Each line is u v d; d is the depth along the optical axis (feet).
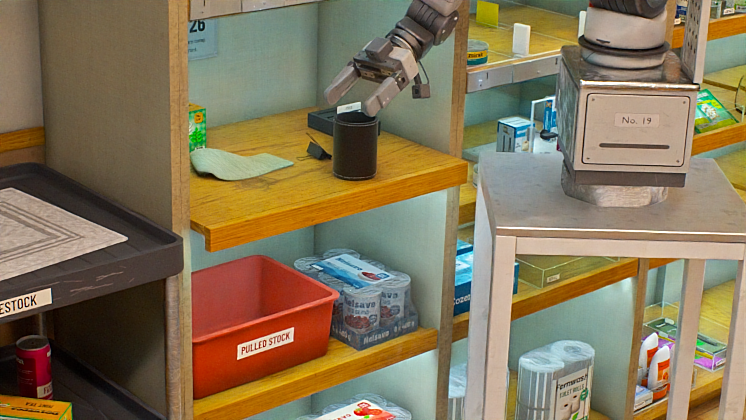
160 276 7.406
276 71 9.785
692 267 9.455
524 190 8.614
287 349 8.989
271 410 10.658
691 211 8.357
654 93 8.035
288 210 8.144
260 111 9.791
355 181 8.616
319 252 10.429
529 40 10.109
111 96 8.079
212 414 8.467
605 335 11.319
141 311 8.322
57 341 9.242
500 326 8.234
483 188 8.968
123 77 7.937
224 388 8.742
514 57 9.529
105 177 8.321
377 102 7.677
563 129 8.544
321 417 9.795
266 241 10.158
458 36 8.917
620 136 8.111
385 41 7.797
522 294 10.278
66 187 8.332
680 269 13.557
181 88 7.646
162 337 8.199
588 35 8.374
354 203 8.472
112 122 8.130
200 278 9.398
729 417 8.436
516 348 12.128
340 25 9.718
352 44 9.663
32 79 8.643
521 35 9.487
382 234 9.836
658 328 13.037
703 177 8.943
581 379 11.019
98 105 8.211
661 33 8.296
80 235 7.665
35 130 8.718
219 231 7.855
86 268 7.090
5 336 9.003
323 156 8.994
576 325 11.538
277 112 9.893
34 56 8.608
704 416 12.185
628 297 11.054
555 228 8.032
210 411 8.450
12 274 7.146
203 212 8.046
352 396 10.485
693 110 8.069
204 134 9.066
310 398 10.895
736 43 13.125
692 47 8.092
